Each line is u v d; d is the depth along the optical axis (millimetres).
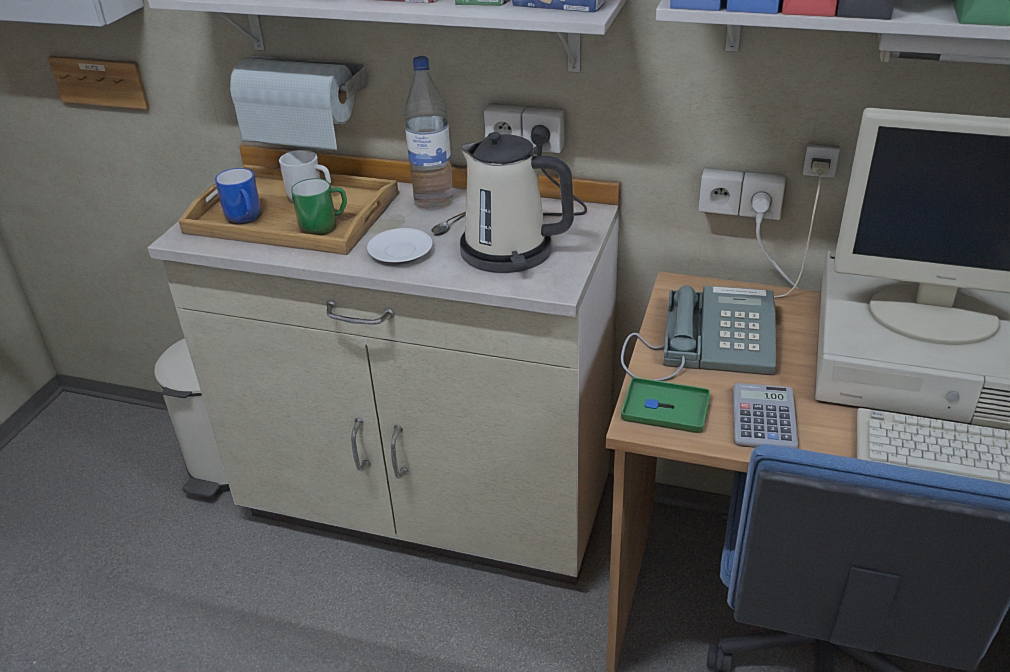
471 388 1900
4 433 2715
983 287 1551
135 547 2379
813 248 1905
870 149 1474
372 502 2208
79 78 2189
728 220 1925
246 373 2075
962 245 1520
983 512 1320
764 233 1918
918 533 1378
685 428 1559
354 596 2227
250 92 1926
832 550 1457
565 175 1692
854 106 1717
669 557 2287
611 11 1619
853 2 1344
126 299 2603
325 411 2071
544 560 2146
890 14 1338
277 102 1920
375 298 1836
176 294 1995
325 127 1922
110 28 2097
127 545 2385
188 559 2340
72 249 2550
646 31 1750
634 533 1989
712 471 2334
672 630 2115
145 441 2709
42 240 2564
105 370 2813
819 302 1856
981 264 1529
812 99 1732
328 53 1973
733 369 1682
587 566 2274
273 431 2164
